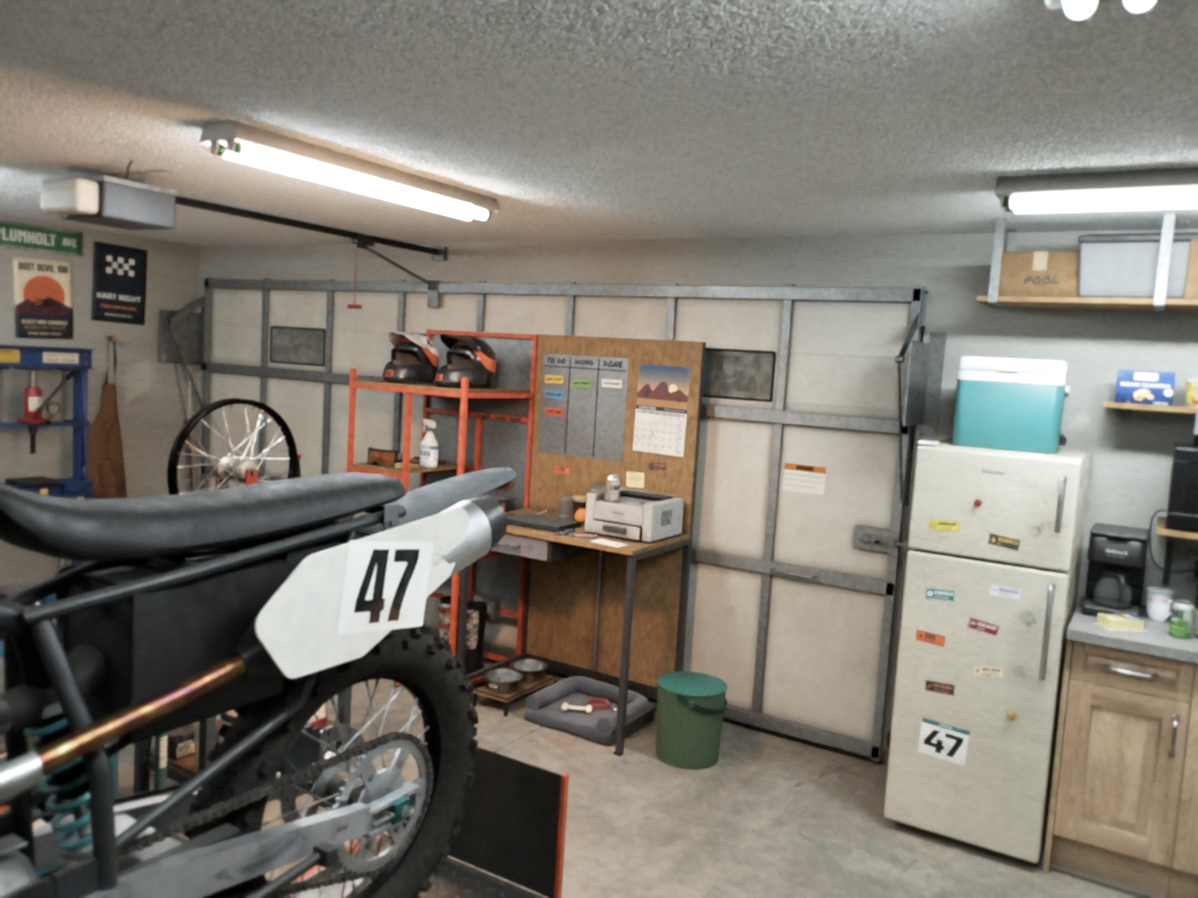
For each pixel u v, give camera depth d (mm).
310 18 1835
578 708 4444
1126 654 3201
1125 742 3217
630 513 4237
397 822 1735
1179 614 3210
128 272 6120
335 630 1467
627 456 4656
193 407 6625
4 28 2032
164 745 3181
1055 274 3489
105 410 6023
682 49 1871
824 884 3197
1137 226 3541
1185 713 3121
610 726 4216
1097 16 1593
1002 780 3390
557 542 4319
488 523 1775
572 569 4867
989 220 3596
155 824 1562
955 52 1802
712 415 4528
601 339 4700
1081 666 3274
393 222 4700
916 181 2983
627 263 4786
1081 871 3367
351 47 1995
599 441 4734
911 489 4107
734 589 4550
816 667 4355
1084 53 1766
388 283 5575
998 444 3474
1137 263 3335
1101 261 3391
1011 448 3454
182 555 1513
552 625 4950
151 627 1328
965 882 3271
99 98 2579
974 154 2580
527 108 2388
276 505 1494
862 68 1919
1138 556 3363
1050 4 1425
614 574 4736
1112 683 3227
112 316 6057
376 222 4750
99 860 1259
